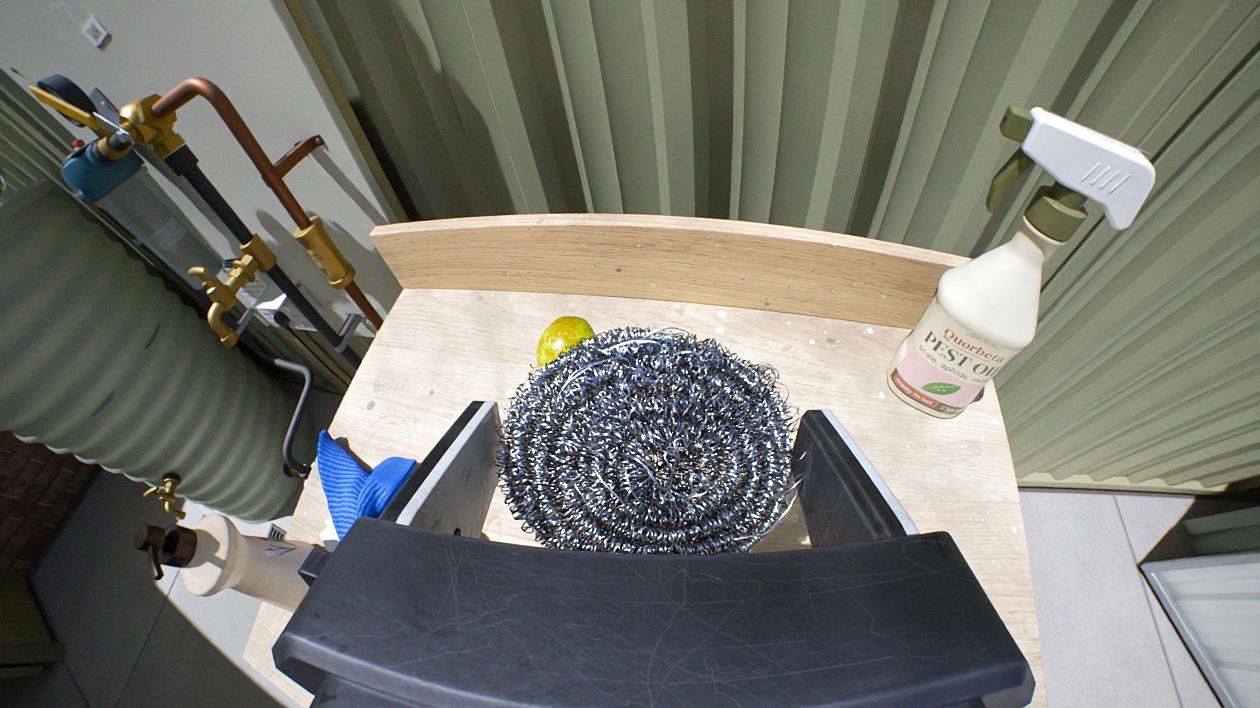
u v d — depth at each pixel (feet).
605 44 1.122
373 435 1.281
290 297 1.871
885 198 1.331
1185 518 2.309
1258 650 1.308
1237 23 0.389
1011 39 0.705
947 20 0.742
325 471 1.091
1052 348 1.610
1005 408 2.099
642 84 1.233
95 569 3.659
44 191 1.487
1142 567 2.197
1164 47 0.520
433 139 1.554
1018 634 0.645
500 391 1.316
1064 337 1.517
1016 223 1.169
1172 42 0.500
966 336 0.782
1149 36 0.536
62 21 0.759
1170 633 1.861
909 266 1.025
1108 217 0.432
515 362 1.374
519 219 1.286
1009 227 1.194
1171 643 1.818
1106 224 0.932
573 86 1.277
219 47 0.900
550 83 1.281
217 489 3.046
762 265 1.198
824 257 1.104
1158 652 1.822
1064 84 0.726
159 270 3.123
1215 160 0.652
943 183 1.182
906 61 0.889
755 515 0.326
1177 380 1.397
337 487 1.070
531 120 1.380
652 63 1.127
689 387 0.345
